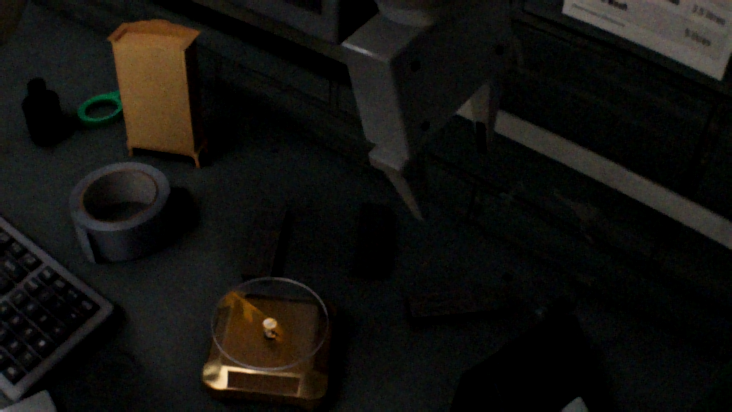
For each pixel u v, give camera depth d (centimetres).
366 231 73.7
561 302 67.2
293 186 80.0
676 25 50.4
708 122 53.0
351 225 75.7
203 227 74.3
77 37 105.2
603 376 62.2
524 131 65.4
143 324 64.1
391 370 62.0
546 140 64.3
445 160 74.6
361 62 39.4
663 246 62.3
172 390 59.0
